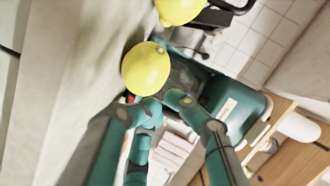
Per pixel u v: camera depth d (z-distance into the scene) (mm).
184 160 776
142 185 93
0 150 135
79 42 95
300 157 654
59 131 126
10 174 129
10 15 99
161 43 252
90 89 144
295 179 632
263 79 683
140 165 103
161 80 180
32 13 88
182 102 113
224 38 612
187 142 738
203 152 813
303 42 581
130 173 97
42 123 111
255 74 670
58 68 97
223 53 654
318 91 436
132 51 168
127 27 155
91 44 109
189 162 840
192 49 611
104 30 116
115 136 57
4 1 96
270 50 636
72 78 107
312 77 475
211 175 68
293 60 585
